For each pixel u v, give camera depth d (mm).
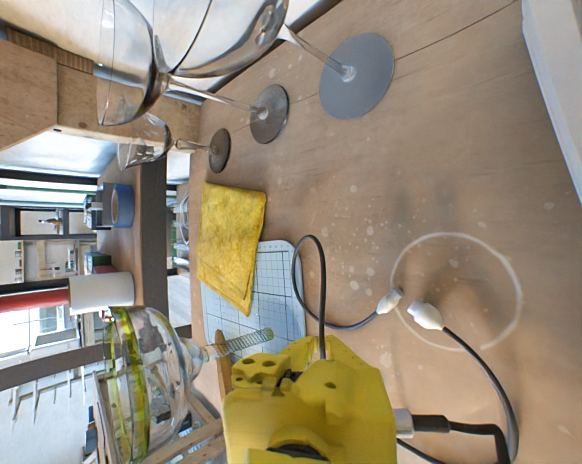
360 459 85
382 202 213
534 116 140
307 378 100
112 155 864
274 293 309
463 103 166
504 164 150
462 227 169
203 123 453
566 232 131
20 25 298
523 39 143
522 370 144
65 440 3805
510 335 148
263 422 91
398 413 104
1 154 821
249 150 350
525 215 143
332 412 83
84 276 539
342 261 244
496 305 154
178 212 1378
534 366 141
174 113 436
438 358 179
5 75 289
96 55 343
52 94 315
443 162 177
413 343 193
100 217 785
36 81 305
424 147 187
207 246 414
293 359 142
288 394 89
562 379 134
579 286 129
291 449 82
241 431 93
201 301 463
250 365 113
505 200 150
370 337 221
